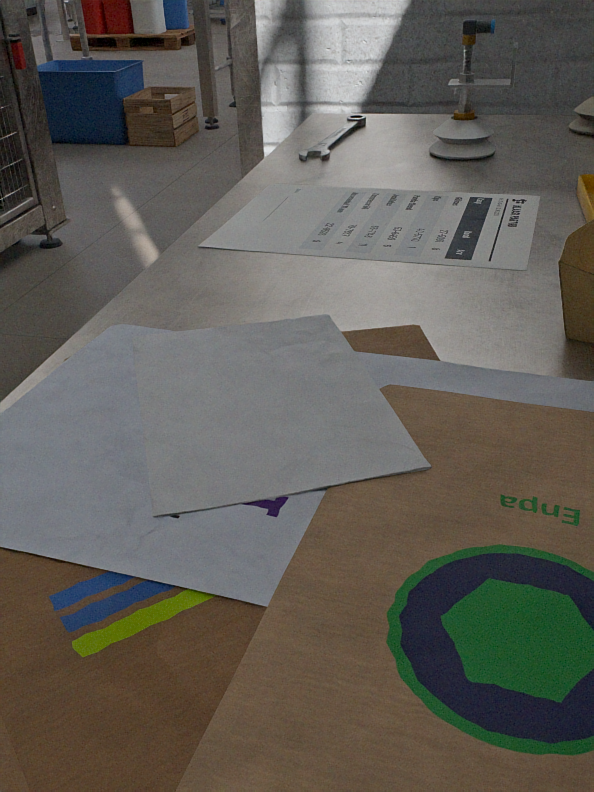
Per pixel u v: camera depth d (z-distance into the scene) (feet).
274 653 1.104
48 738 1.010
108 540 1.320
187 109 16.397
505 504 1.356
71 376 1.809
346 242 2.500
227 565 1.257
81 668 1.103
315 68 5.179
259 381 1.746
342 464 1.464
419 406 1.637
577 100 4.904
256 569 1.248
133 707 1.045
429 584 1.200
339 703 1.032
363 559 1.253
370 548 1.274
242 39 5.195
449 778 0.940
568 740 0.975
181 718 1.028
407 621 1.139
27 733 1.017
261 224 2.678
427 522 1.322
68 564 1.282
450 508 1.351
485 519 1.323
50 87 16.057
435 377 1.744
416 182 3.021
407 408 1.632
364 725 1.003
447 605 1.162
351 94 5.203
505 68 4.913
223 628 1.154
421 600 1.173
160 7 27.779
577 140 3.443
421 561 1.244
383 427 1.560
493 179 3.011
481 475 1.429
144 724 1.022
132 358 1.877
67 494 1.433
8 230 10.167
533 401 1.652
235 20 5.148
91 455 1.535
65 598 1.218
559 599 1.166
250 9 5.094
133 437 1.583
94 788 0.950
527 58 4.857
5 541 1.328
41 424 1.639
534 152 3.310
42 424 1.639
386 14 4.926
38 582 1.250
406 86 5.099
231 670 1.089
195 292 2.217
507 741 0.977
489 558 1.244
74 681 1.084
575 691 1.031
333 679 1.064
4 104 10.248
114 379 1.790
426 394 1.675
